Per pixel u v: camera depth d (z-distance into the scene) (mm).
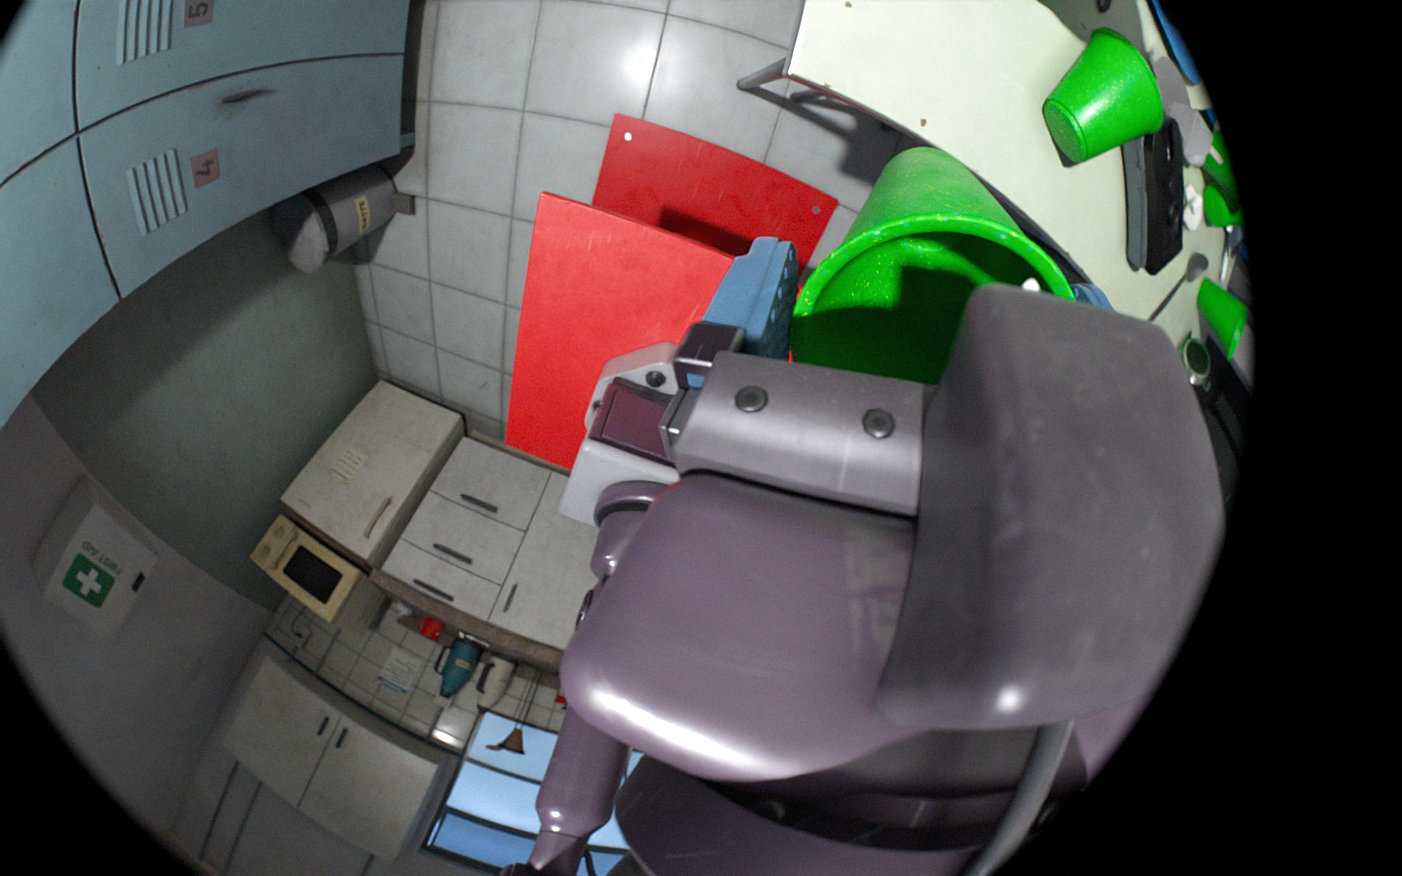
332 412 1510
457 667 1151
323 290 1277
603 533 381
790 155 801
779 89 717
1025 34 80
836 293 108
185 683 469
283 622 1127
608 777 162
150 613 444
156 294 565
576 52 791
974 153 154
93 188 188
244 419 988
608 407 444
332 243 937
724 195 901
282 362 1144
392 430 1534
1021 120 120
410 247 1280
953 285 110
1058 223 139
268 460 1132
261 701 636
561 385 599
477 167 1043
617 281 470
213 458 848
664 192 942
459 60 857
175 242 395
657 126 847
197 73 297
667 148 873
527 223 1112
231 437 931
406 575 1145
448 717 1061
